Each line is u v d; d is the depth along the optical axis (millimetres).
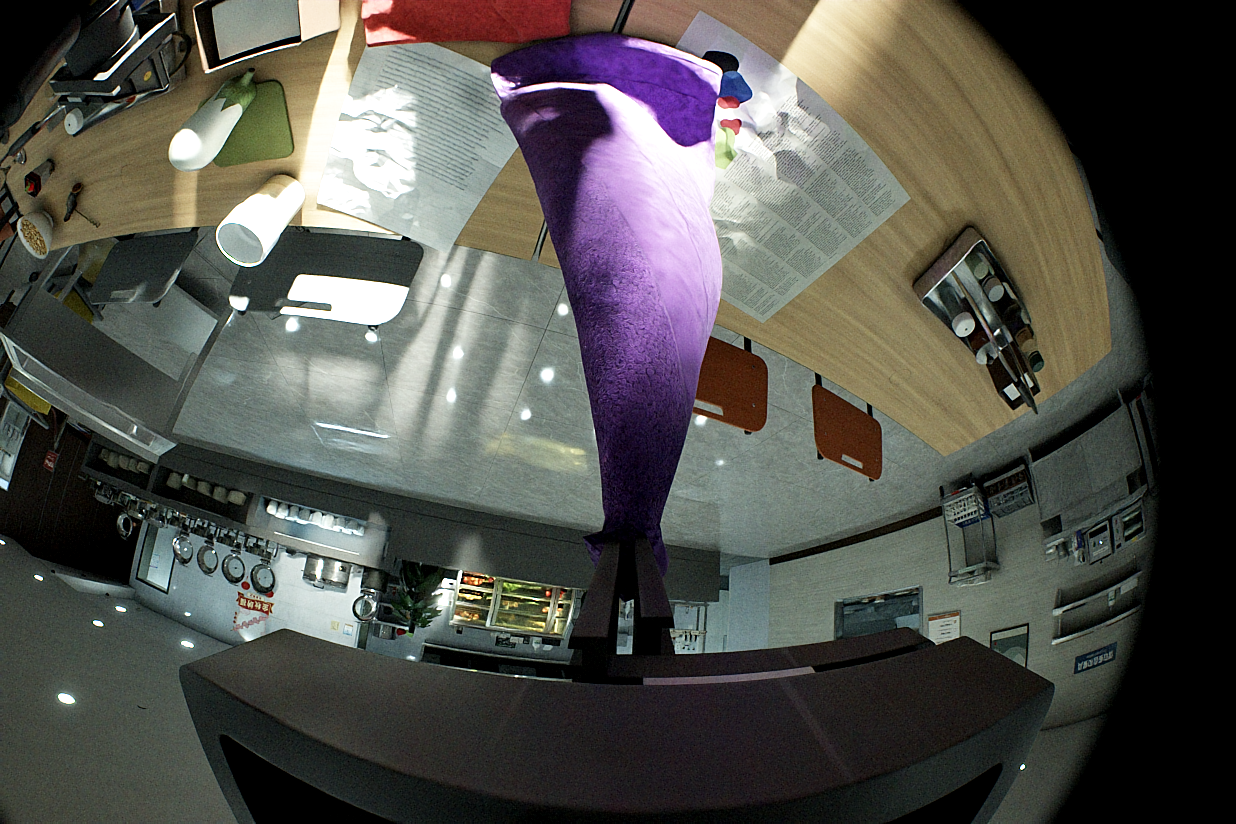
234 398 2698
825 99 192
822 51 140
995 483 1704
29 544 2707
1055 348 215
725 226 399
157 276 516
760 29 151
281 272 574
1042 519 1065
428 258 1377
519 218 451
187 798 924
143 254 511
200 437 3773
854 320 463
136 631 2814
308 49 207
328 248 593
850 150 232
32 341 622
